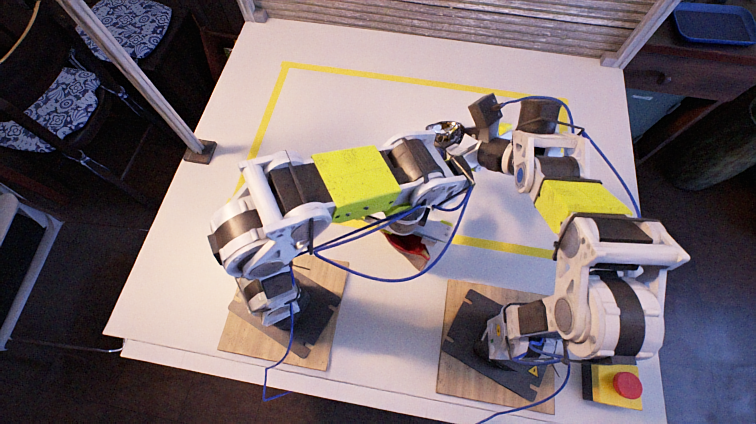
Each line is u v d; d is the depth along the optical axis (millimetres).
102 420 1369
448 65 907
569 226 331
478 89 875
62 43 1202
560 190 382
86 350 1332
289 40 945
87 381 1423
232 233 334
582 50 901
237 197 354
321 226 329
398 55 921
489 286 674
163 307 673
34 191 1552
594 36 861
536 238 722
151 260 709
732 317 1503
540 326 401
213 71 1711
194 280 693
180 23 1610
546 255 708
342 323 660
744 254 1611
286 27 964
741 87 976
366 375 625
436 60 914
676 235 1649
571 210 347
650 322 296
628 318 296
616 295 306
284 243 327
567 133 482
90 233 1672
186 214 748
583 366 620
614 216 323
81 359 1455
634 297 305
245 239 331
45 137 1200
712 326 1489
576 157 459
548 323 389
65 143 1277
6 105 1056
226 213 343
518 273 694
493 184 772
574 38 875
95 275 1592
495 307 650
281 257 353
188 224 739
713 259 1603
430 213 746
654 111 1183
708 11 942
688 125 1160
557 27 856
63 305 1541
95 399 1398
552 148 489
